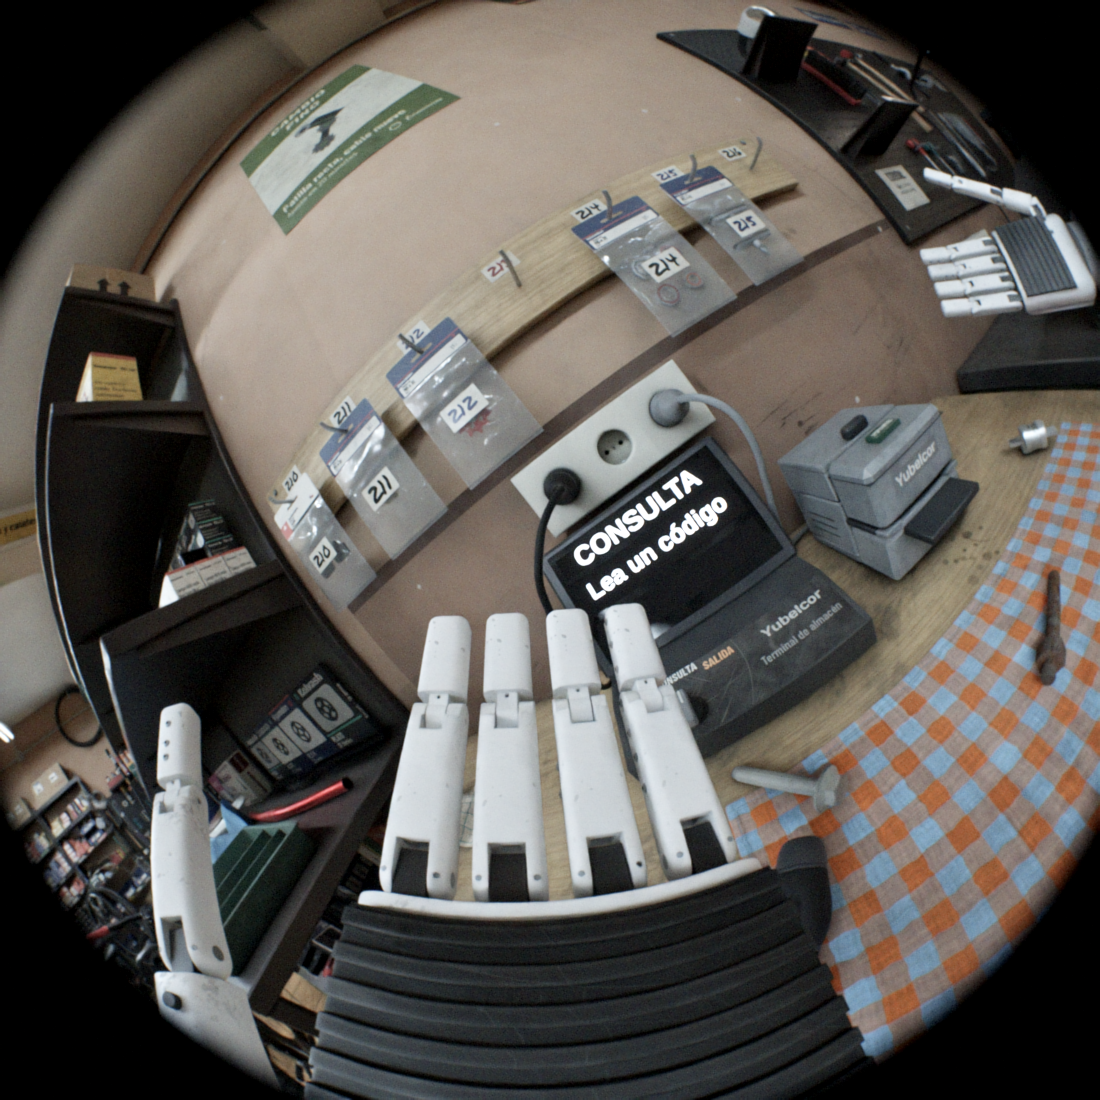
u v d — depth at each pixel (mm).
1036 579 74
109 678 156
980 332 245
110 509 292
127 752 1163
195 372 401
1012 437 135
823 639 197
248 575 383
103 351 223
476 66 214
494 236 339
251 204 307
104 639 139
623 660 97
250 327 384
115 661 148
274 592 425
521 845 54
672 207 291
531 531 429
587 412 390
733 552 298
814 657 194
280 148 259
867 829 90
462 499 427
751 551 292
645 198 291
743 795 171
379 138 277
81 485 197
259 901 139
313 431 401
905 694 133
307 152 274
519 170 305
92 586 304
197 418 393
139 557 444
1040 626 60
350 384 382
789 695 199
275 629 514
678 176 274
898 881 51
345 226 336
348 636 498
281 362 398
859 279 290
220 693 613
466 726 87
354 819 299
